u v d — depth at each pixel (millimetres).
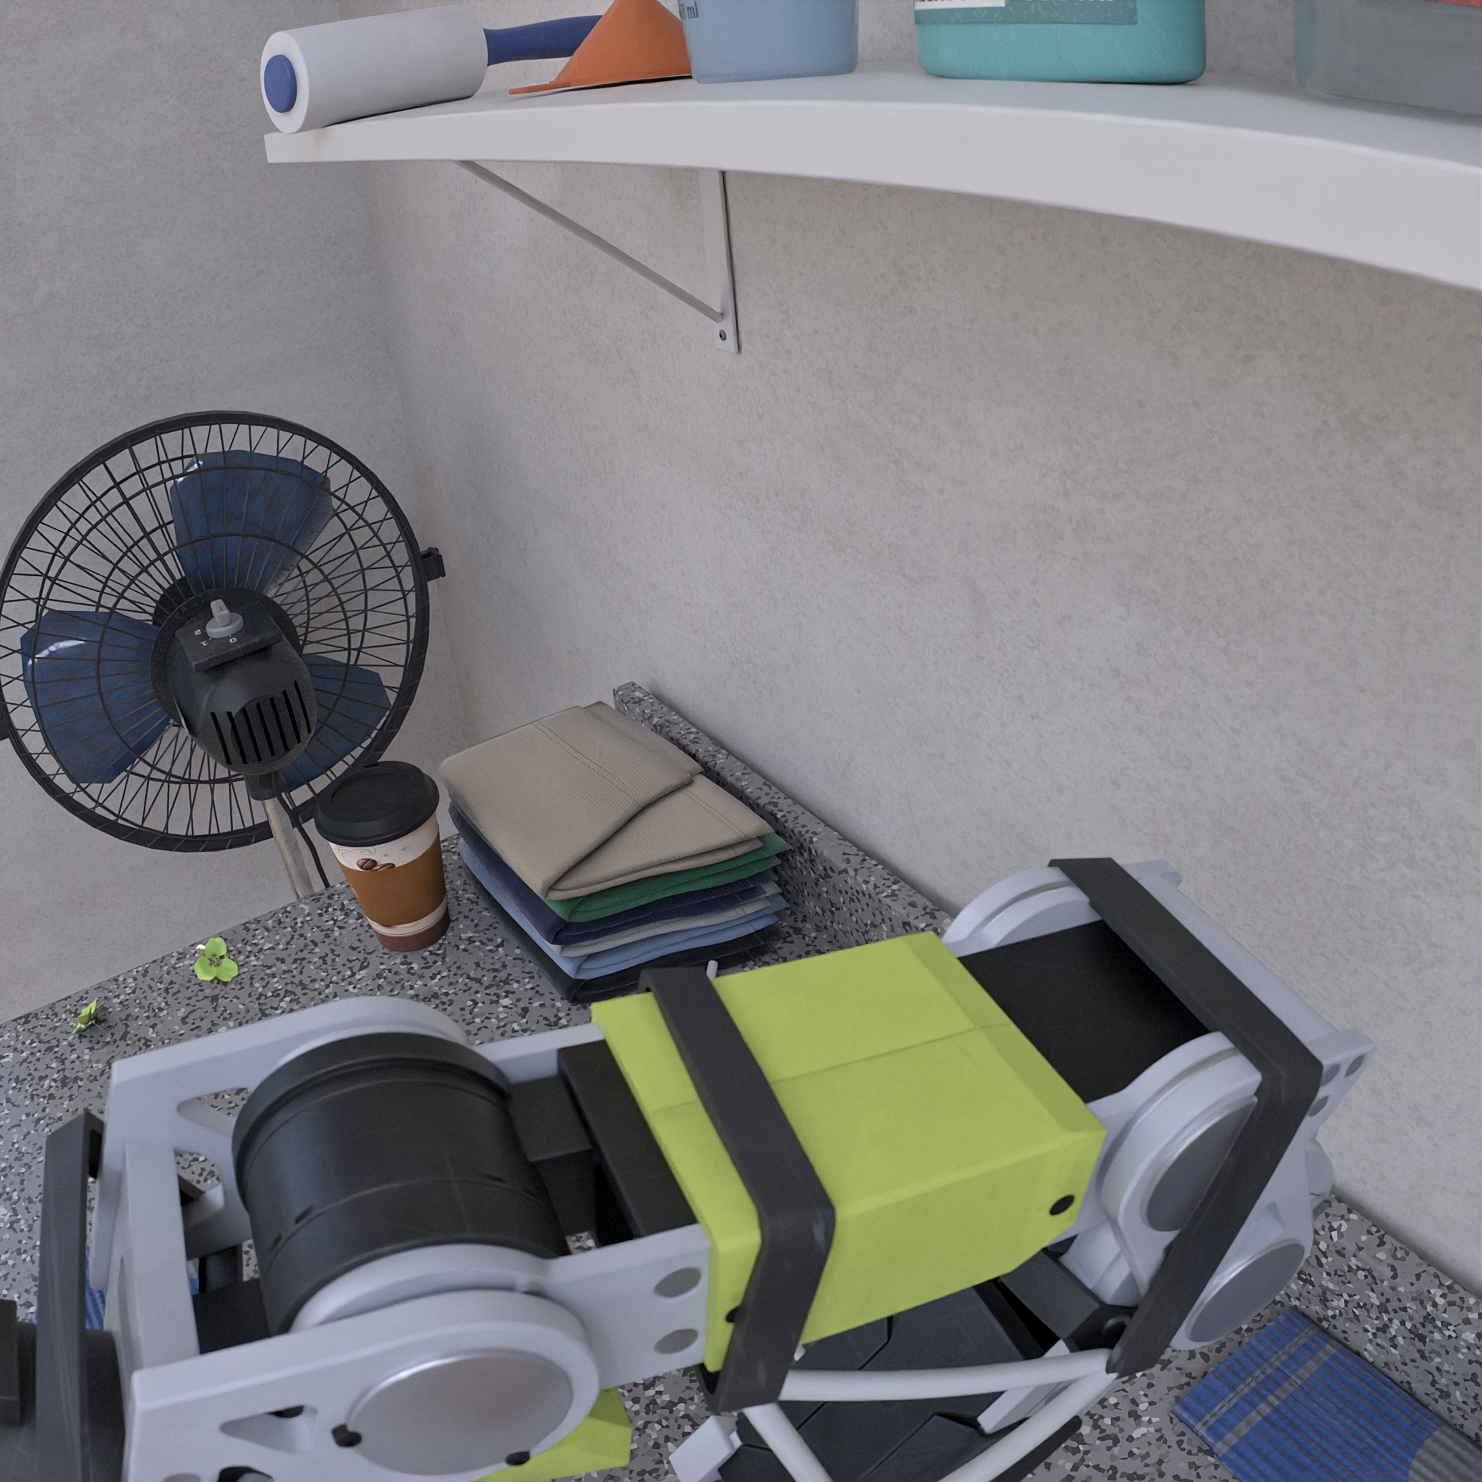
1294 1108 228
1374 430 393
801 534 730
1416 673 414
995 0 285
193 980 813
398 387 1285
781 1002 244
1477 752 401
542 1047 232
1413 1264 476
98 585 1178
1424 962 451
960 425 578
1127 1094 228
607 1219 232
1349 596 429
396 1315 164
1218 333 435
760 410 717
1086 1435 497
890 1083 225
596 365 872
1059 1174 219
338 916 868
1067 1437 297
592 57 446
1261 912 523
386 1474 175
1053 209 477
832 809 818
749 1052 226
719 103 271
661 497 861
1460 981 437
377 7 987
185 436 1174
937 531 623
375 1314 164
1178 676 519
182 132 1039
